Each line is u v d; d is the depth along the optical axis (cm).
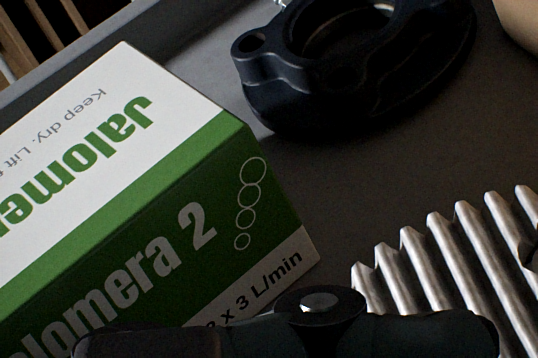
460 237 45.2
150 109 49.6
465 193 50.8
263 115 56.7
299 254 50.5
